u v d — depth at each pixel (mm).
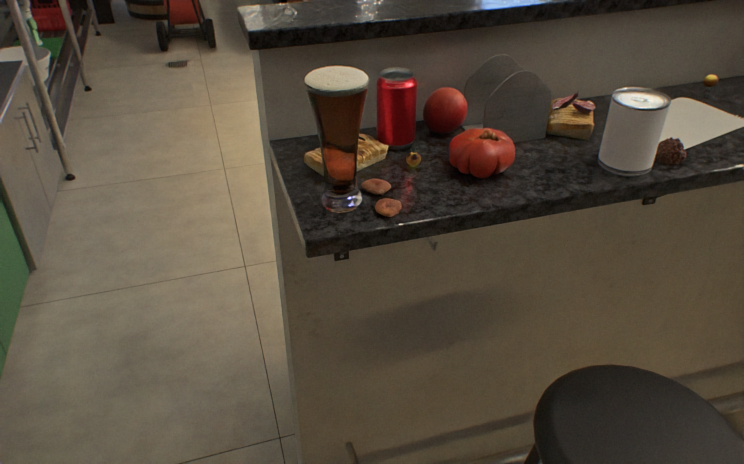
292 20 1017
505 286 1455
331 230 855
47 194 2713
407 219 877
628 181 960
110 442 1853
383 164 1012
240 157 3328
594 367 1106
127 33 5113
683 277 1621
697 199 1480
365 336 1412
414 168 1000
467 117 1116
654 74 1252
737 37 1262
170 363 2105
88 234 2740
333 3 1102
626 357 1739
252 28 982
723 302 1726
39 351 2162
